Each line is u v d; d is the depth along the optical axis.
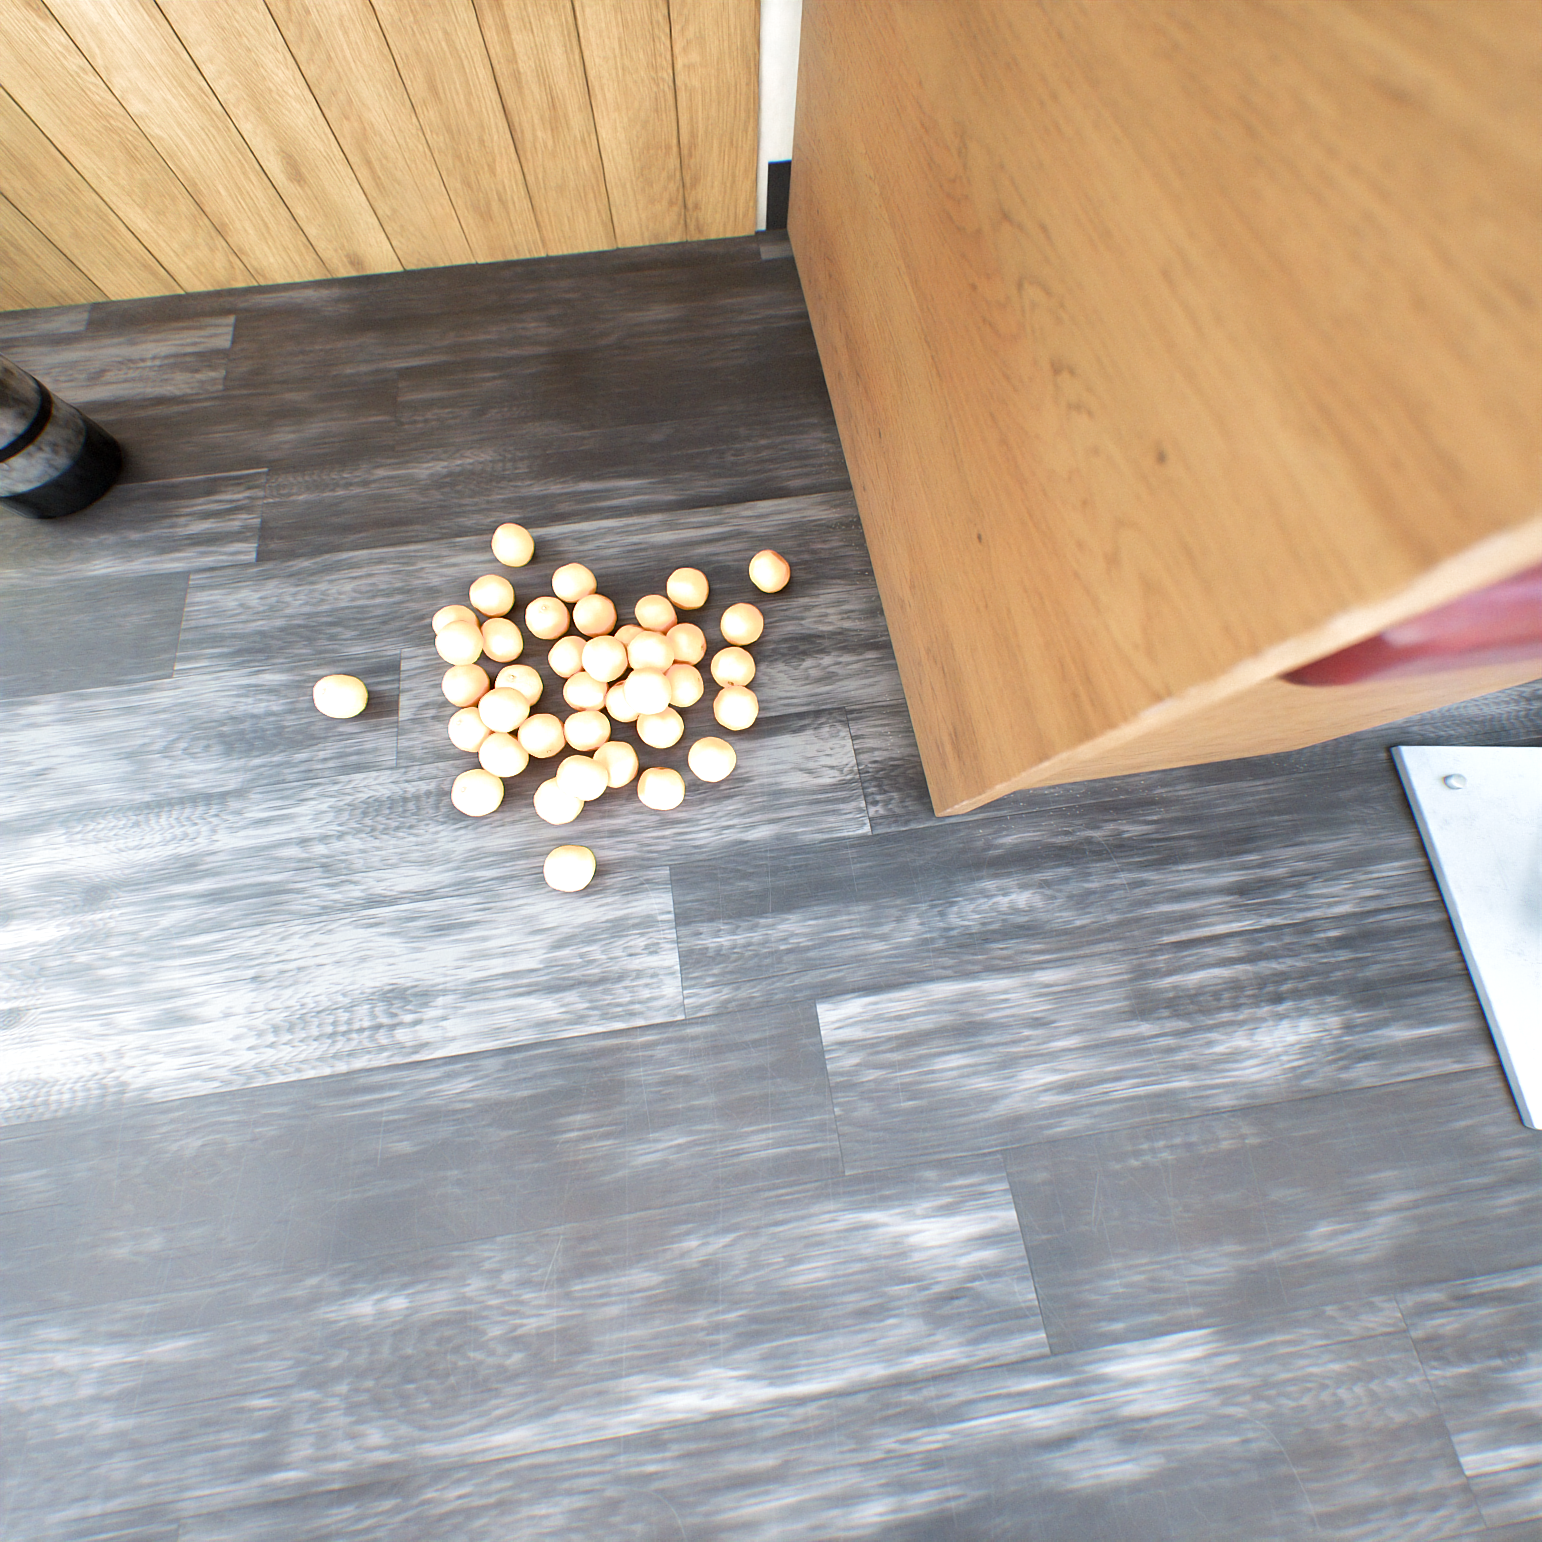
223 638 0.801
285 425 0.918
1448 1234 0.586
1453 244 0.186
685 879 0.698
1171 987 0.659
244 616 0.812
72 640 0.801
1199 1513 0.523
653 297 1.003
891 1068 0.634
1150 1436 0.539
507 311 0.994
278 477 0.886
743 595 0.819
